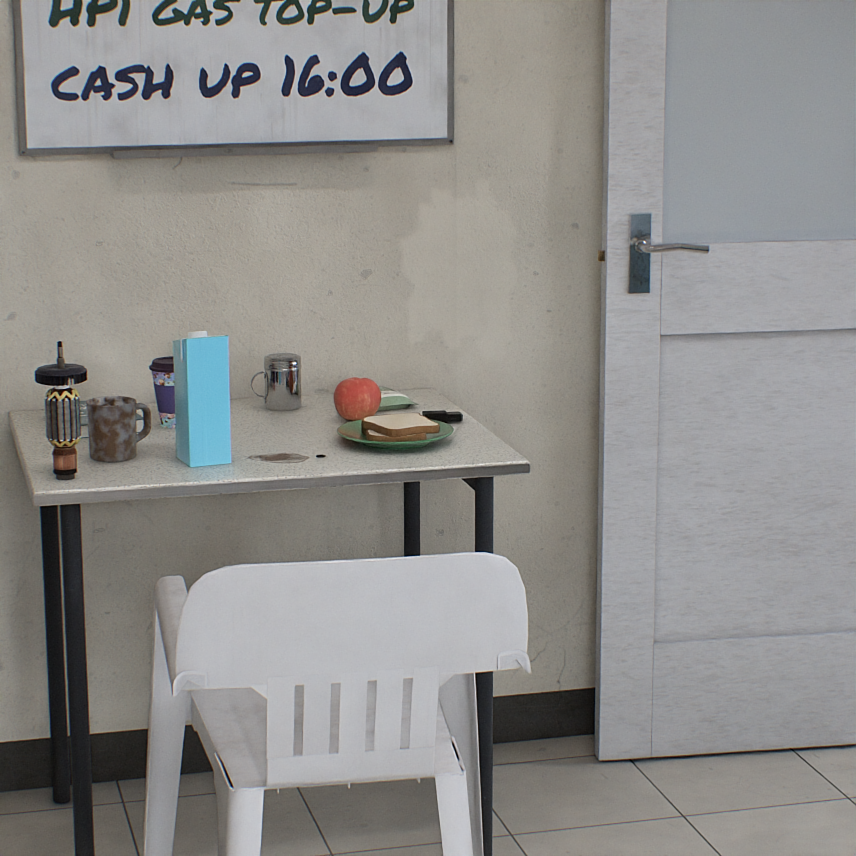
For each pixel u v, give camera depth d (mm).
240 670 2807
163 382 3643
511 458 3440
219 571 2728
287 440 3574
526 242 4010
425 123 3896
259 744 3076
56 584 3834
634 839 3757
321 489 4012
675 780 4026
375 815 3867
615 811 3881
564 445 4118
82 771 3396
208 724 3155
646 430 3970
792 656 4122
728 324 3952
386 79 3860
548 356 4070
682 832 3787
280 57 3803
